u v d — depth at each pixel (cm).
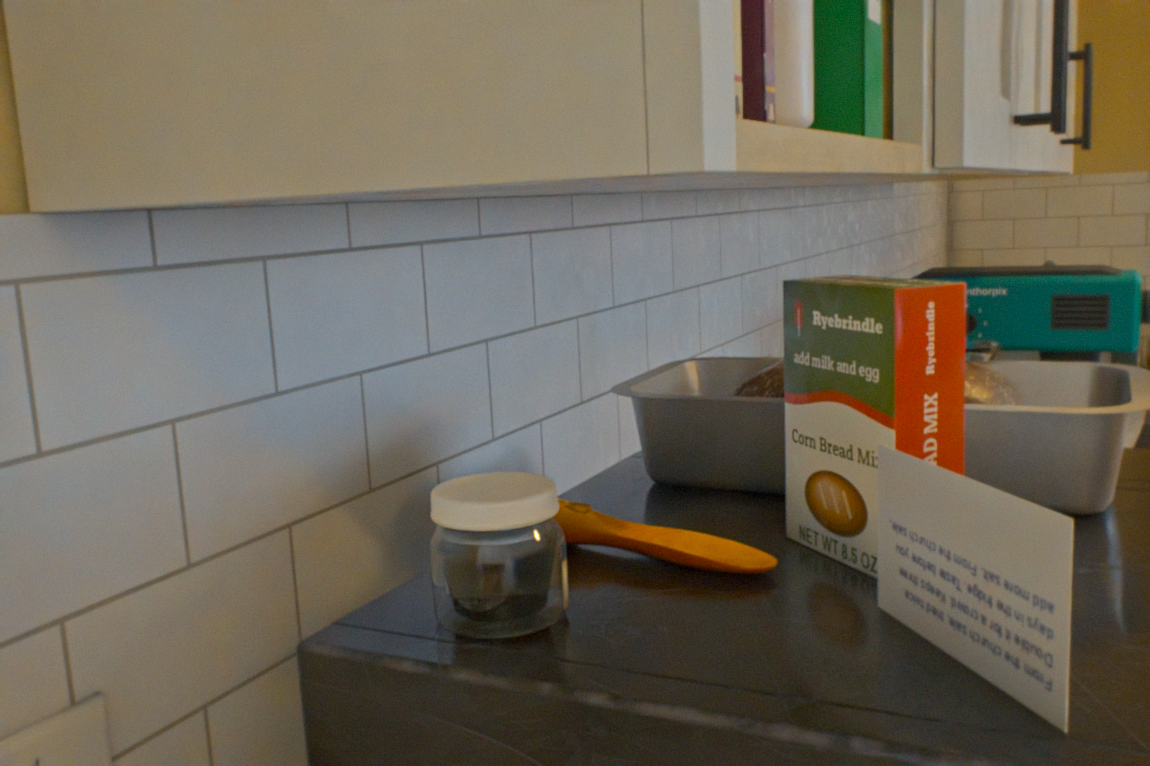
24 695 47.5
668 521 64.4
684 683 42.8
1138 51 263.1
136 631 52.8
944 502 43.6
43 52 45.4
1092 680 41.4
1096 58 267.3
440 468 76.1
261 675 60.7
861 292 51.7
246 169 41.6
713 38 33.8
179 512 55.0
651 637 47.5
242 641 59.3
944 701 40.3
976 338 159.7
